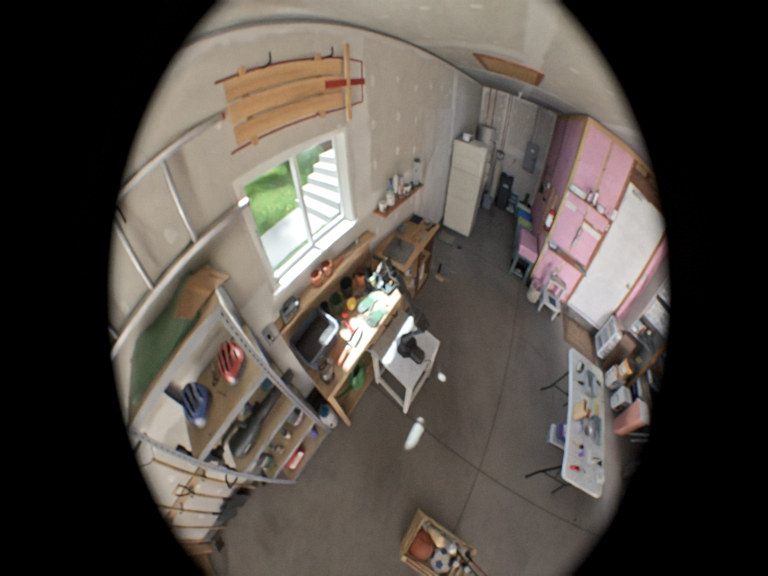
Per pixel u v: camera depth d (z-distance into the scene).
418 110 1.830
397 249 2.115
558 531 0.958
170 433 0.581
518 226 3.643
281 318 1.279
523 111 3.289
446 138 2.751
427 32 0.929
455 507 1.404
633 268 1.353
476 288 3.061
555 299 2.564
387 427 1.920
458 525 1.295
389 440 1.840
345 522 1.348
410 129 1.857
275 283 1.177
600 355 2.027
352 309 1.661
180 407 0.658
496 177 4.520
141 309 0.368
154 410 0.480
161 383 0.348
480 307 2.832
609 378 1.706
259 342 1.137
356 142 1.334
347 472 1.639
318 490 1.507
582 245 1.994
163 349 0.397
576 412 1.087
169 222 0.464
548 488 1.286
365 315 1.649
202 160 0.521
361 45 0.934
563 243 2.241
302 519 1.312
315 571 1.020
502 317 2.709
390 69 1.248
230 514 1.076
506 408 1.934
